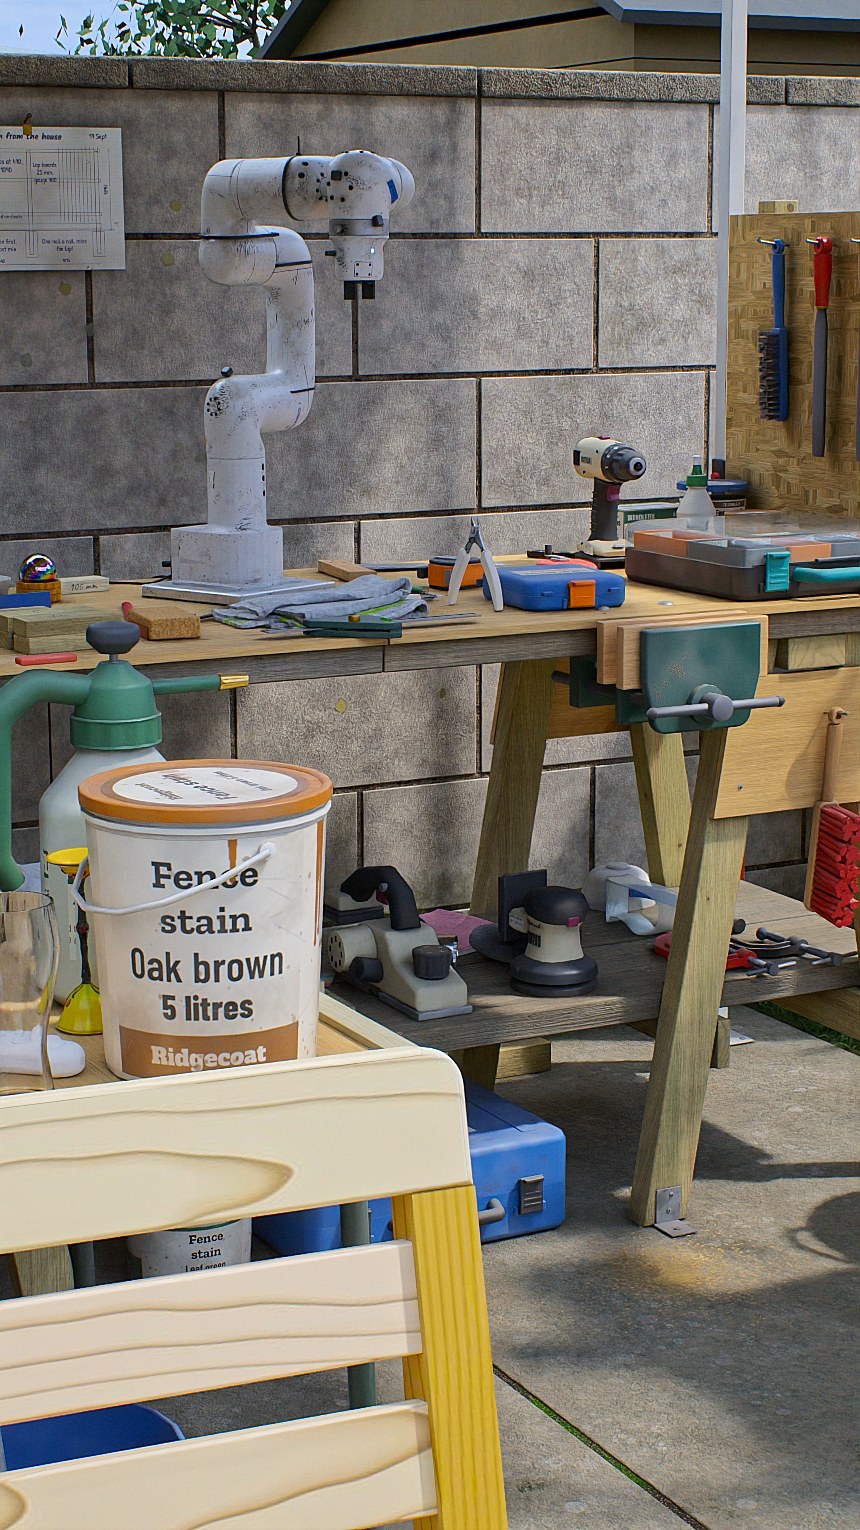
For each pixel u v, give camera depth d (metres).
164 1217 1.545
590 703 3.485
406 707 4.344
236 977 1.889
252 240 3.491
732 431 4.167
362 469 4.233
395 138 4.164
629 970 3.713
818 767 3.586
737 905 4.079
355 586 3.409
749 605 3.467
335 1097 1.588
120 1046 1.929
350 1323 1.590
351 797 4.325
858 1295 3.362
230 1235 3.376
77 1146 1.529
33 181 3.889
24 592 3.524
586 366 4.392
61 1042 1.949
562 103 4.289
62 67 3.889
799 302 3.975
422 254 4.218
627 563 3.722
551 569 3.524
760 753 3.537
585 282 4.364
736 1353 3.187
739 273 4.109
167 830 1.857
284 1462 1.569
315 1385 3.103
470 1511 1.602
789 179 4.516
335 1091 1.589
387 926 3.576
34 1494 1.514
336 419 4.197
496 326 4.301
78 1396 1.527
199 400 4.085
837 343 3.899
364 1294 1.595
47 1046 1.942
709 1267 3.458
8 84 3.858
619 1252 3.512
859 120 4.562
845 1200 3.699
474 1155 3.506
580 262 4.354
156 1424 2.518
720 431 4.254
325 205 3.402
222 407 3.513
